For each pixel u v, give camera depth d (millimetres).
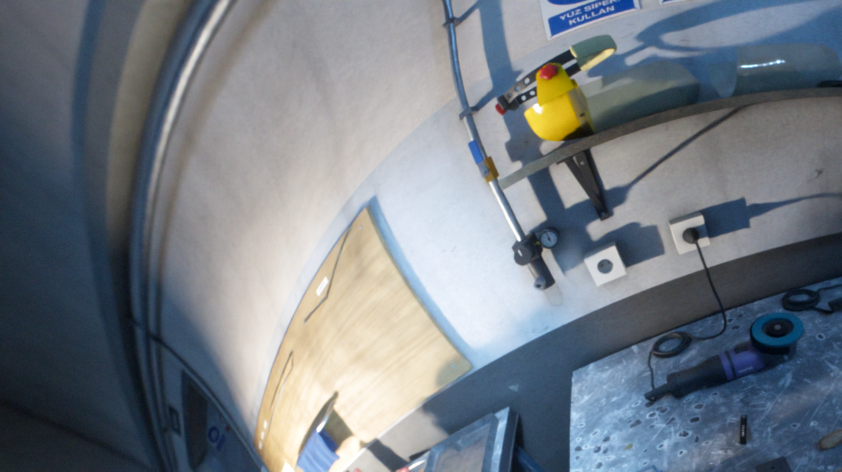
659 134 568
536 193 563
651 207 697
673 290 890
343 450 683
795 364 797
